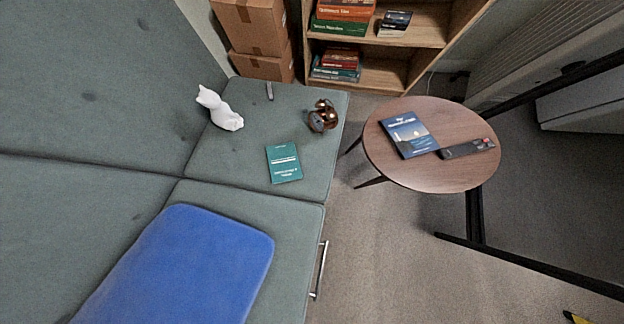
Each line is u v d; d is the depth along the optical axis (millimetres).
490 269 864
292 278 506
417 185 513
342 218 952
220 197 590
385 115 595
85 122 389
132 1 434
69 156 388
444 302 827
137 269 412
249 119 690
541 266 550
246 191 605
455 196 973
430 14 872
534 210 944
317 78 1168
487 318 812
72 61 363
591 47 679
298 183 599
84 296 491
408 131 556
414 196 979
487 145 525
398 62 1193
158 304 388
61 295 450
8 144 330
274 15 771
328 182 604
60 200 388
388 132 558
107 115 415
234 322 406
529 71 781
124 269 420
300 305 489
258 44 902
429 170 527
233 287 411
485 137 556
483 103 958
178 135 602
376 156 547
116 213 483
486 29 1005
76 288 468
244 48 942
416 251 890
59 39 350
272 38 856
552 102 1041
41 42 336
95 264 482
